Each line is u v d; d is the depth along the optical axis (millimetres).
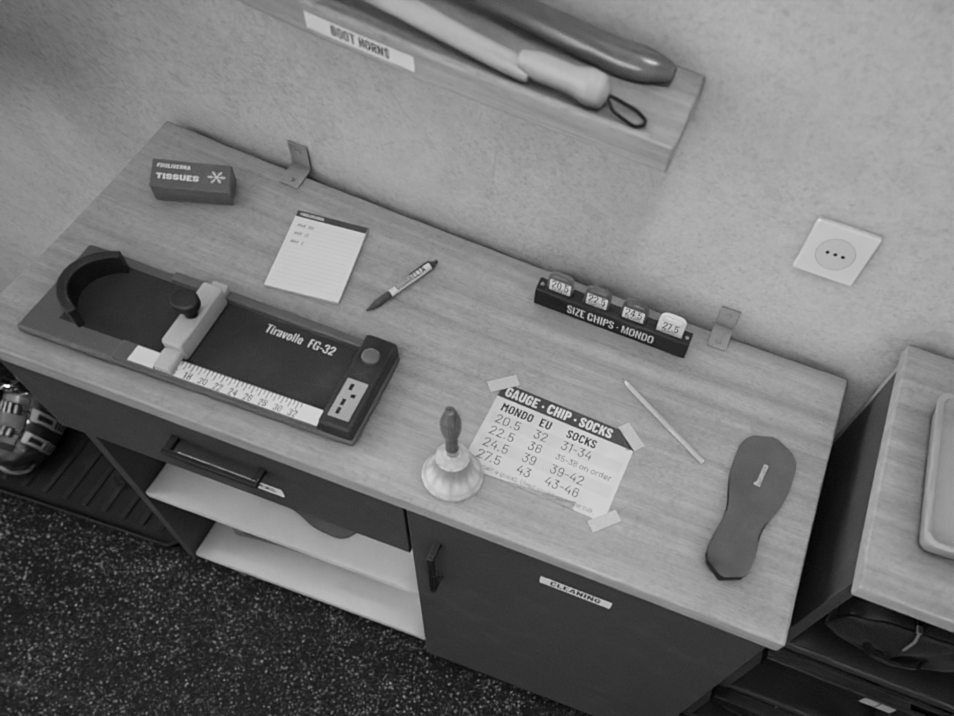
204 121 1238
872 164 928
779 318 1171
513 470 1061
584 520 1044
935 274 1025
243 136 1234
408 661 1826
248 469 1140
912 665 1218
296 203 1208
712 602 1018
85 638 1760
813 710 1486
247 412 1045
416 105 1071
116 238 1134
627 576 1017
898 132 889
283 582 1748
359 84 1076
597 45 865
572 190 1099
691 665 1223
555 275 1137
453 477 1003
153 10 1107
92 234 1131
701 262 1130
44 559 1822
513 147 1073
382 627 1852
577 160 1055
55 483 1894
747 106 918
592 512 1050
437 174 1159
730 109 927
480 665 1680
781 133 931
